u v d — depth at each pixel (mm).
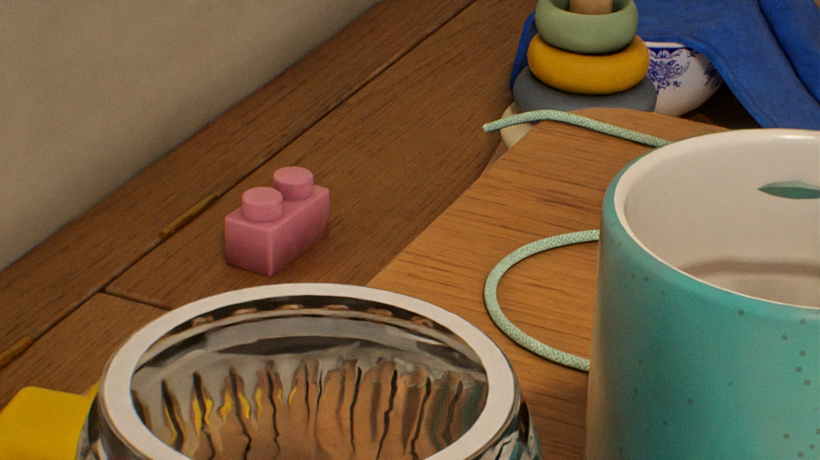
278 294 367
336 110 1418
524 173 626
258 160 1343
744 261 440
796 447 373
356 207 1291
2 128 1168
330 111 1424
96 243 1230
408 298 369
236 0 1392
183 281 1195
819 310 362
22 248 1216
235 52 1408
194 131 1379
